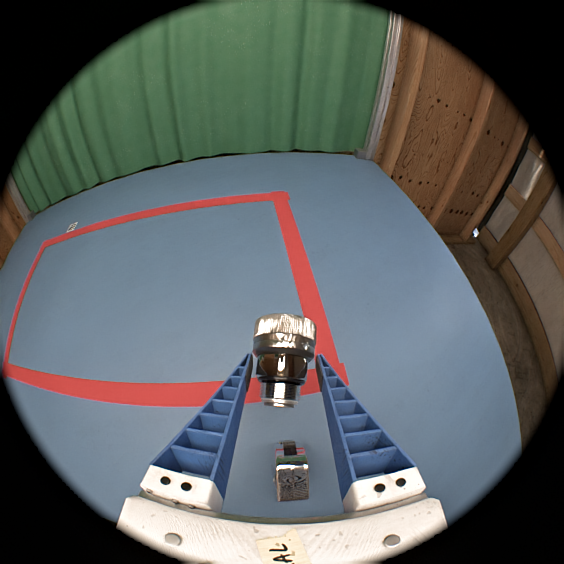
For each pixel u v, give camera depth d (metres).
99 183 0.793
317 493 0.212
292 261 0.442
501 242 1.323
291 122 0.668
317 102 0.613
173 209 0.531
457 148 0.914
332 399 0.116
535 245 1.001
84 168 0.571
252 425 0.271
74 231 0.489
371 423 0.096
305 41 0.412
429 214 1.392
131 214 0.523
